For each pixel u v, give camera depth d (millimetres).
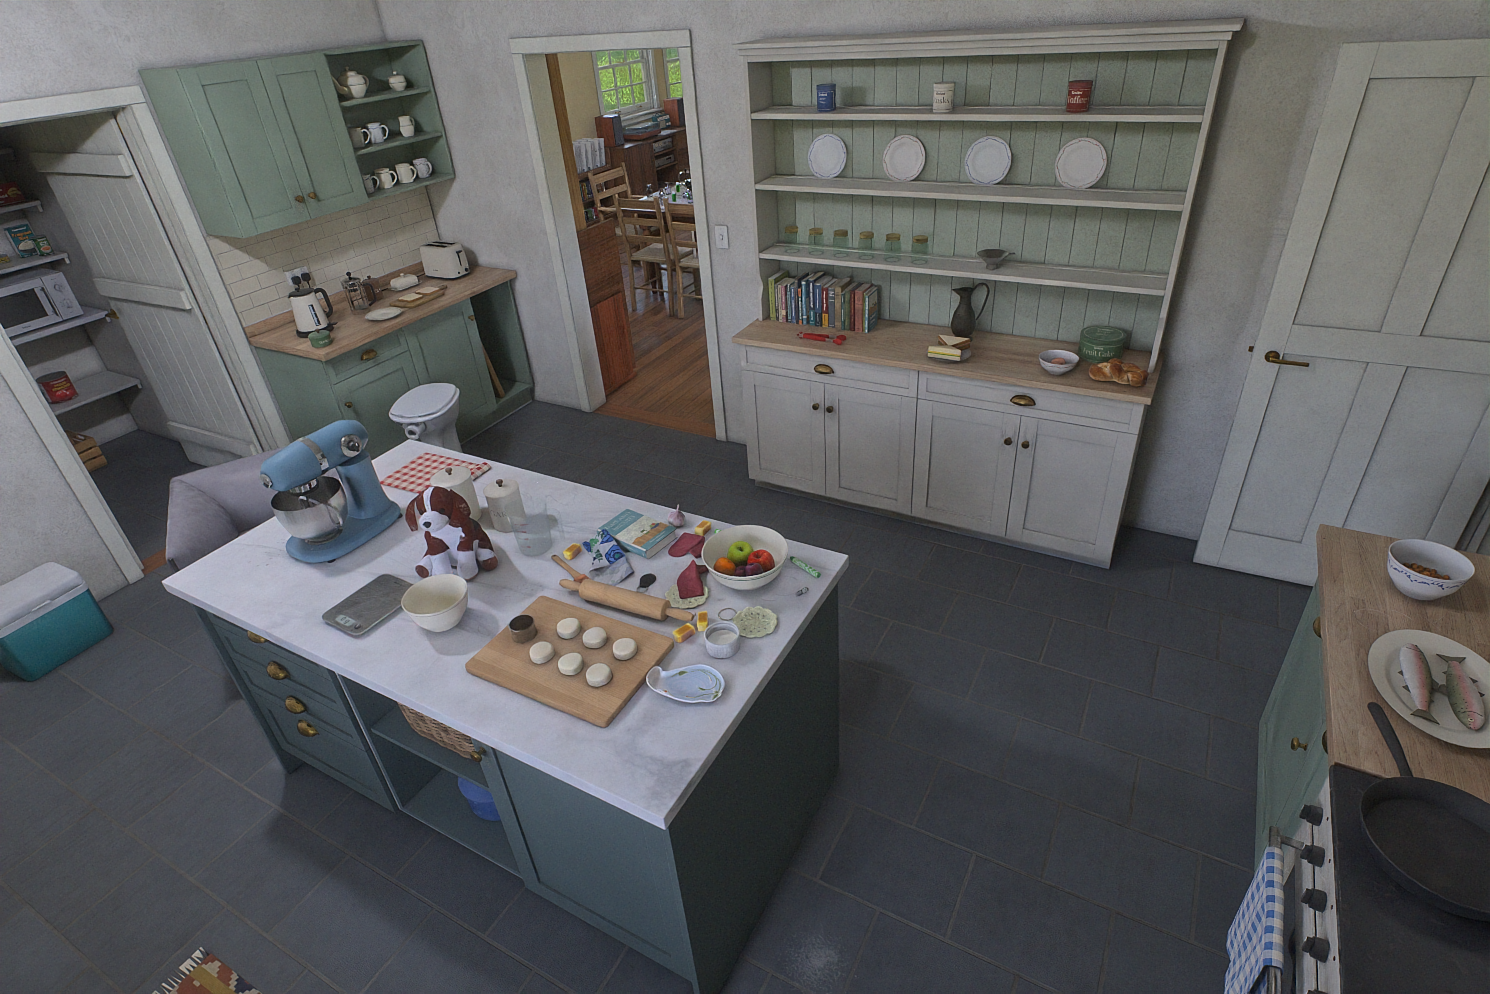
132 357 5031
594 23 3900
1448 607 1975
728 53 3652
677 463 4643
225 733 3116
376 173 4517
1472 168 2506
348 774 2672
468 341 4827
